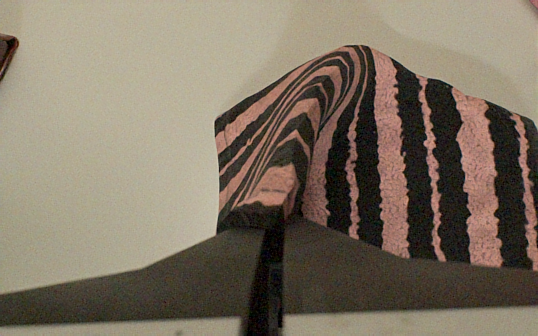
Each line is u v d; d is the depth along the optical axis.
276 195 0.094
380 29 0.257
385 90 0.228
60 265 0.247
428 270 0.058
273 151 0.119
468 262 0.206
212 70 0.267
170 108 0.264
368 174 0.223
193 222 0.242
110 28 0.287
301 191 0.114
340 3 0.265
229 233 0.088
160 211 0.247
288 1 0.272
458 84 0.240
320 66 0.179
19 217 0.259
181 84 0.267
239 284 0.057
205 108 0.260
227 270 0.063
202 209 0.243
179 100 0.264
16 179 0.267
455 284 0.053
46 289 0.059
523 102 0.232
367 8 0.262
